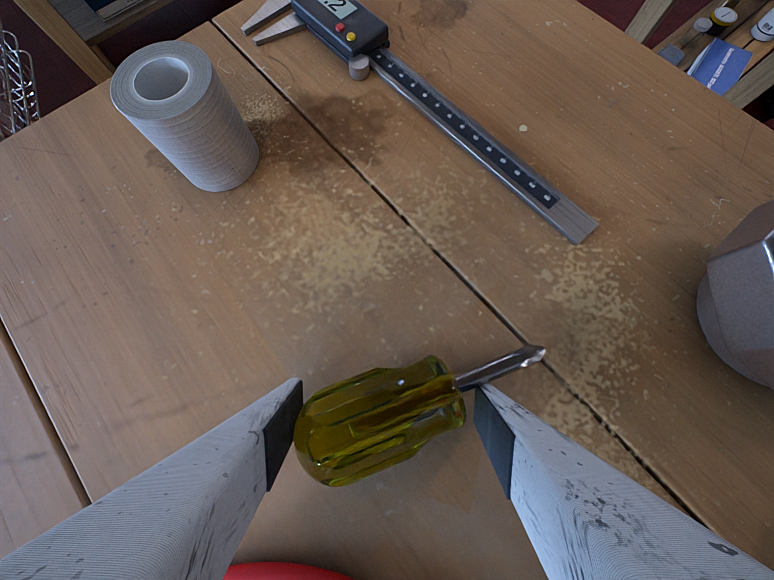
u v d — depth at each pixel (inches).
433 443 5.17
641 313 5.65
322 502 4.99
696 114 6.77
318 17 7.23
